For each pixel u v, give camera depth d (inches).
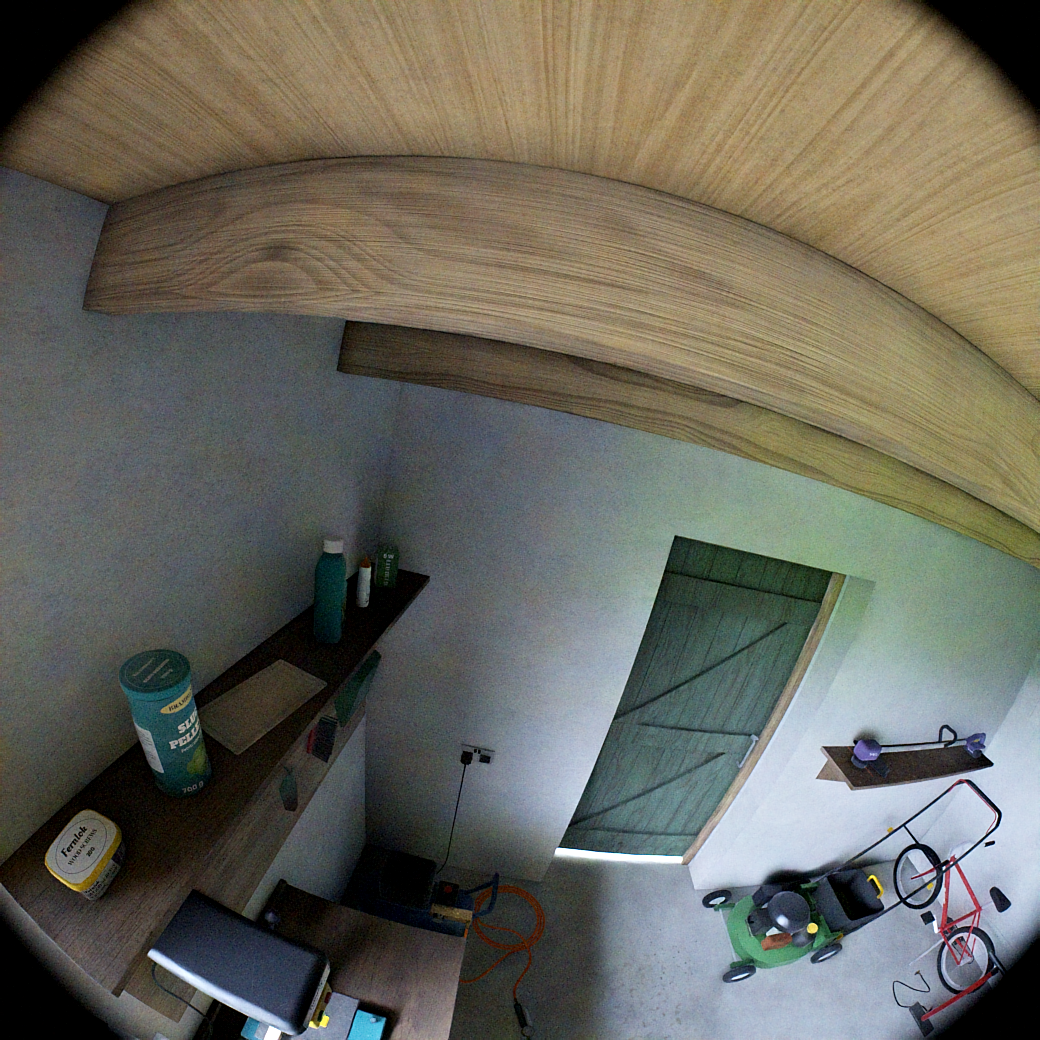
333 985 22.25
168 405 16.10
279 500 28.73
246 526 25.16
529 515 51.27
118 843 8.96
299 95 5.50
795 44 2.74
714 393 31.20
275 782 31.20
